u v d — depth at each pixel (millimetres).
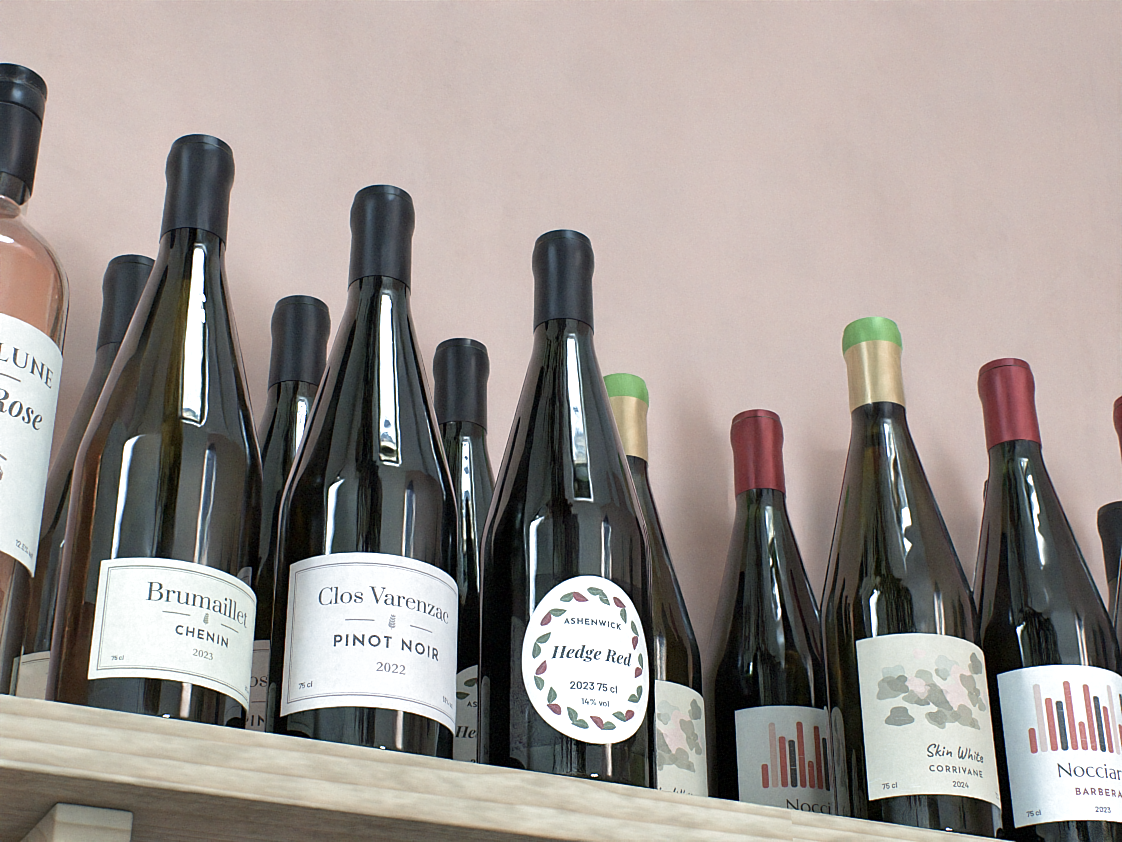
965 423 1297
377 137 1165
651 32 1316
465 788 760
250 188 1105
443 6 1236
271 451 965
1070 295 1405
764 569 1075
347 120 1159
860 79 1398
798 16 1395
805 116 1353
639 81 1290
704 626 1124
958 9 1487
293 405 1016
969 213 1391
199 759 714
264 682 885
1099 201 1468
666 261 1232
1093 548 1304
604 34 1294
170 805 725
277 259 1093
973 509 1266
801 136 1342
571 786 783
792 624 1052
